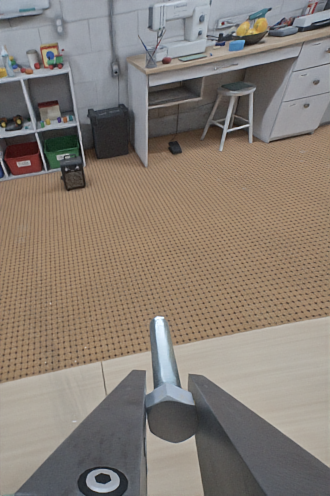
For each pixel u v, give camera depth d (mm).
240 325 1231
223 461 70
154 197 2068
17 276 1611
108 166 2534
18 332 1329
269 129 2442
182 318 1287
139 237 1748
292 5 2406
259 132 2570
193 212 1878
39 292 1501
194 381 113
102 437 61
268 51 2008
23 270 1643
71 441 59
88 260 1644
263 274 1425
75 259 1663
